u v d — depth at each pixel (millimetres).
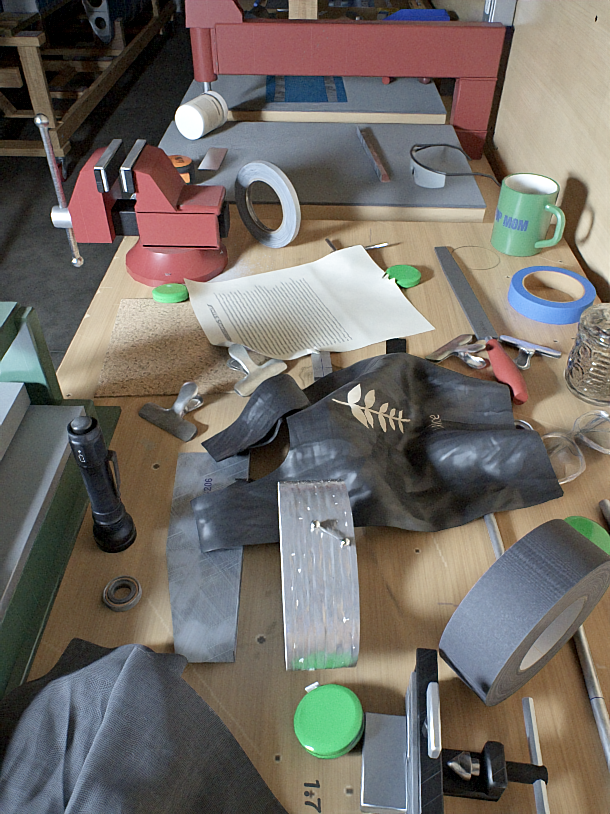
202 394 737
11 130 3940
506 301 888
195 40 1378
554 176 1127
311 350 777
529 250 969
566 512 613
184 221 879
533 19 1257
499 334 829
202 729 436
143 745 410
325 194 1175
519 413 717
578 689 487
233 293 892
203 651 499
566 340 821
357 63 1397
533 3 1259
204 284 904
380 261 967
